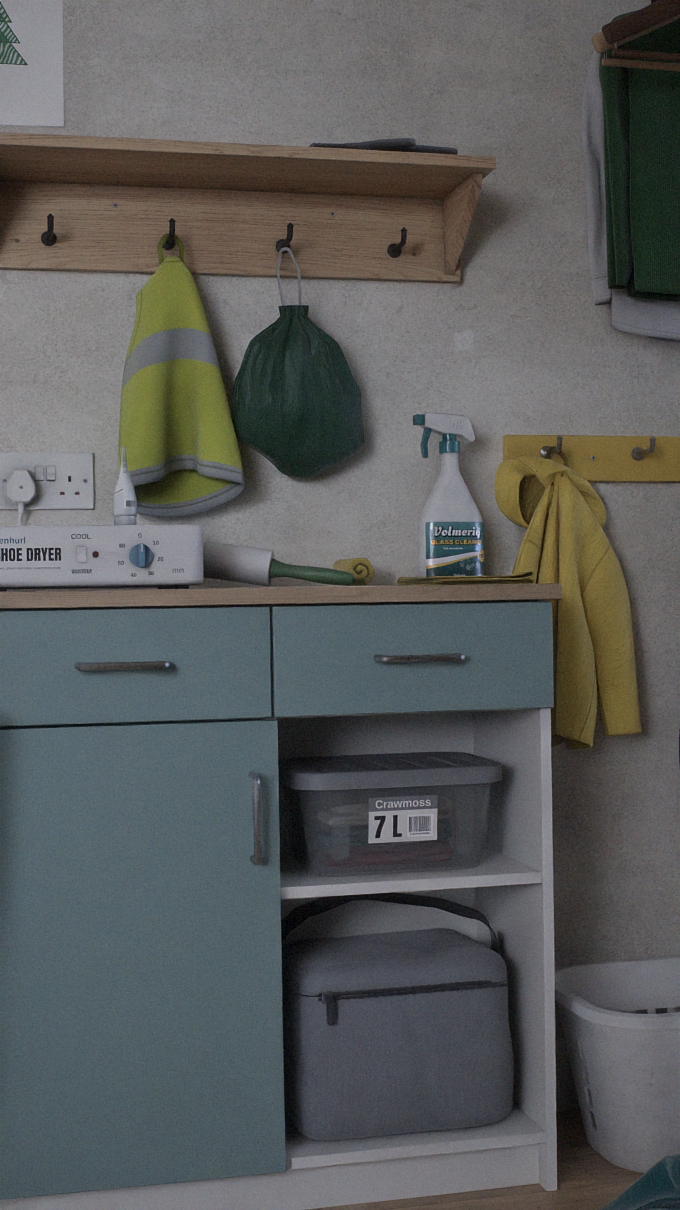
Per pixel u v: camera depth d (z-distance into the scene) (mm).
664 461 2543
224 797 2037
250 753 2045
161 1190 2065
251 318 2402
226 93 2395
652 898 2555
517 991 2269
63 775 1988
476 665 2118
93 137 2149
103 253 2332
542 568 2423
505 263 2500
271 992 2050
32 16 2323
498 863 2237
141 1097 2009
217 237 2372
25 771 1977
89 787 1996
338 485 2434
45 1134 1980
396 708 2092
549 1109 2161
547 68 2518
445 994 2153
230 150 2194
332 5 2435
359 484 2441
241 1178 2090
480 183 2312
